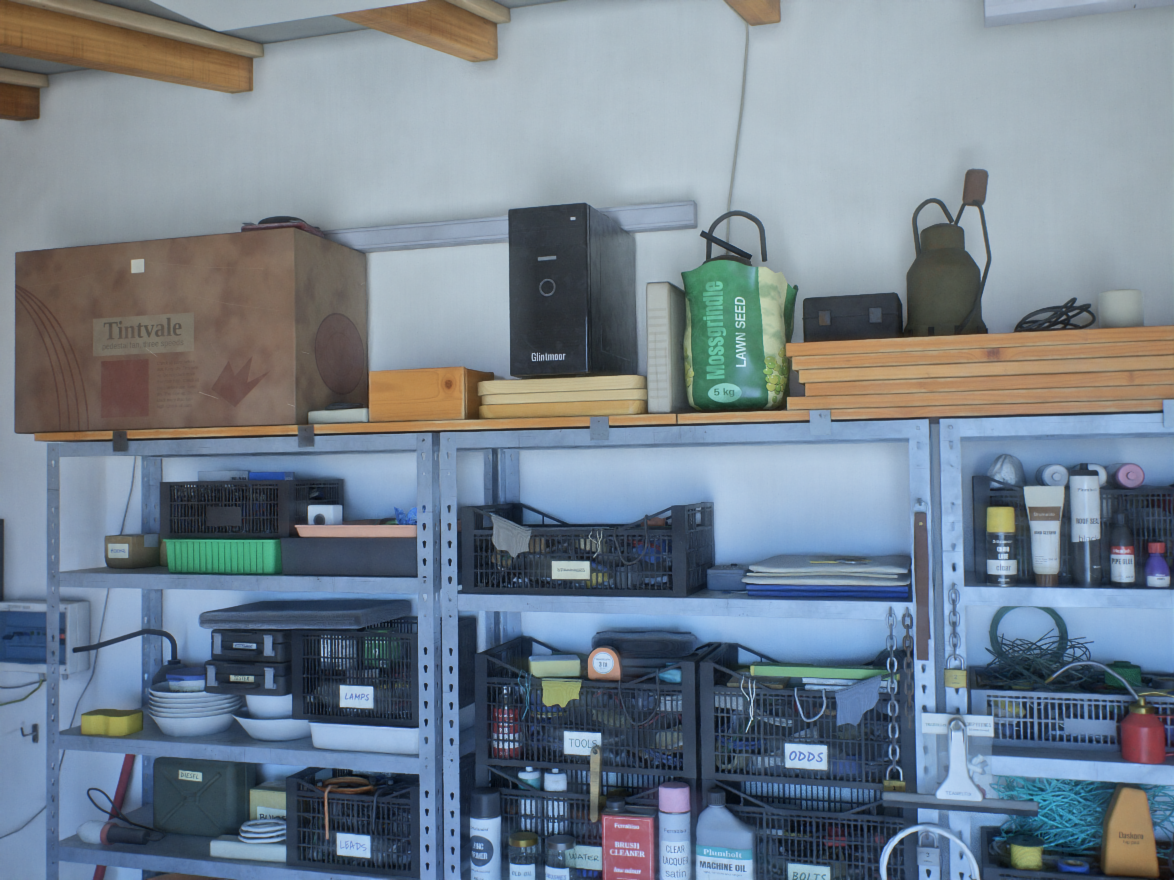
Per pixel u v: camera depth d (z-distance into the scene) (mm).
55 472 2817
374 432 2581
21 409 2847
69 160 3322
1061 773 2125
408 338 2985
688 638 2580
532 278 2448
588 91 2857
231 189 3157
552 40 2889
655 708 2432
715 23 2766
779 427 2297
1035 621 2515
